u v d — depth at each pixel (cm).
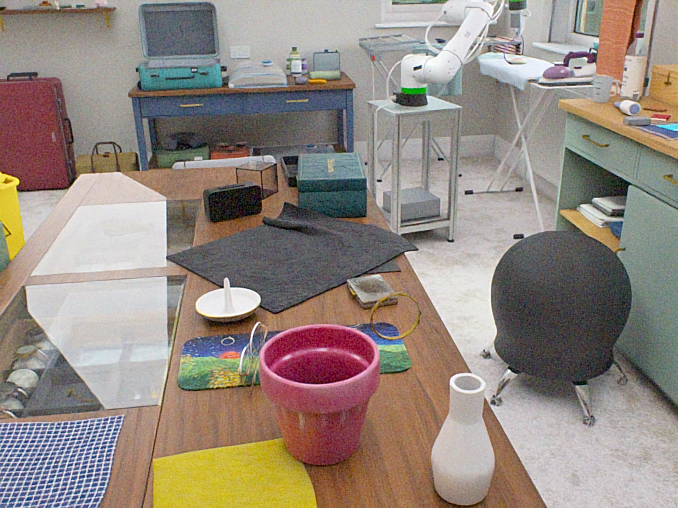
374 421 86.5
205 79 446.3
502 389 238.1
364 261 132.1
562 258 220.7
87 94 496.0
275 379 73.3
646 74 312.8
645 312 237.1
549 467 209.0
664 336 226.7
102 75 492.2
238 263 132.5
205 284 125.3
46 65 484.7
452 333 286.5
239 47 496.0
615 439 220.7
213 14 476.4
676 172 217.3
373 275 123.9
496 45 504.0
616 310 219.3
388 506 72.8
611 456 213.2
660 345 229.4
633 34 296.4
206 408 89.7
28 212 443.5
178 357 101.7
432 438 83.1
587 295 215.6
